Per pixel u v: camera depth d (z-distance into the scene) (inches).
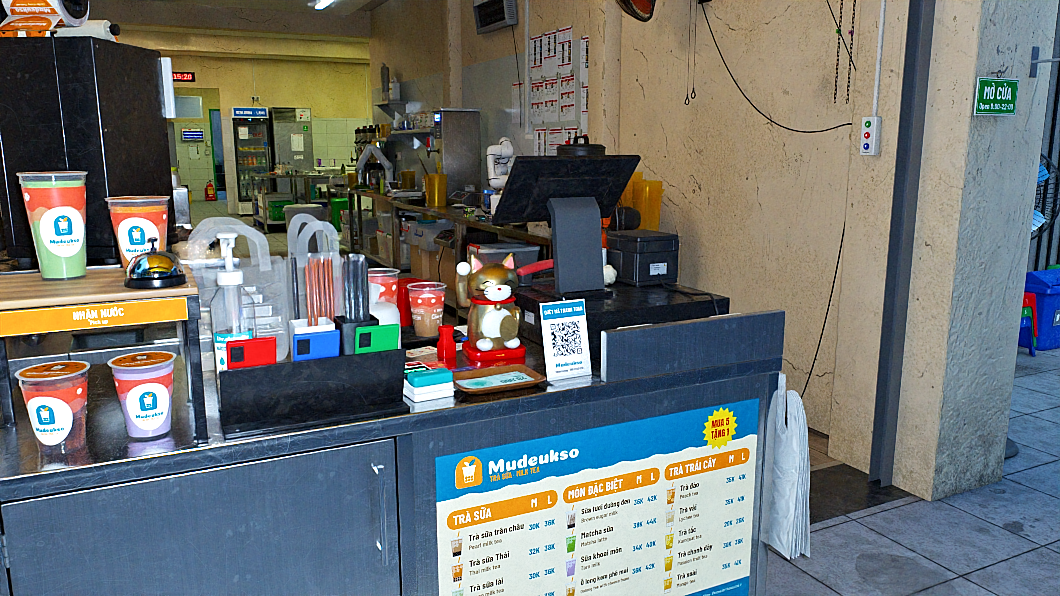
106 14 324.08
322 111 596.90
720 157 155.91
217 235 51.88
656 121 174.10
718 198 157.55
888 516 106.99
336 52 479.07
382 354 52.04
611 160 71.45
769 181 144.31
